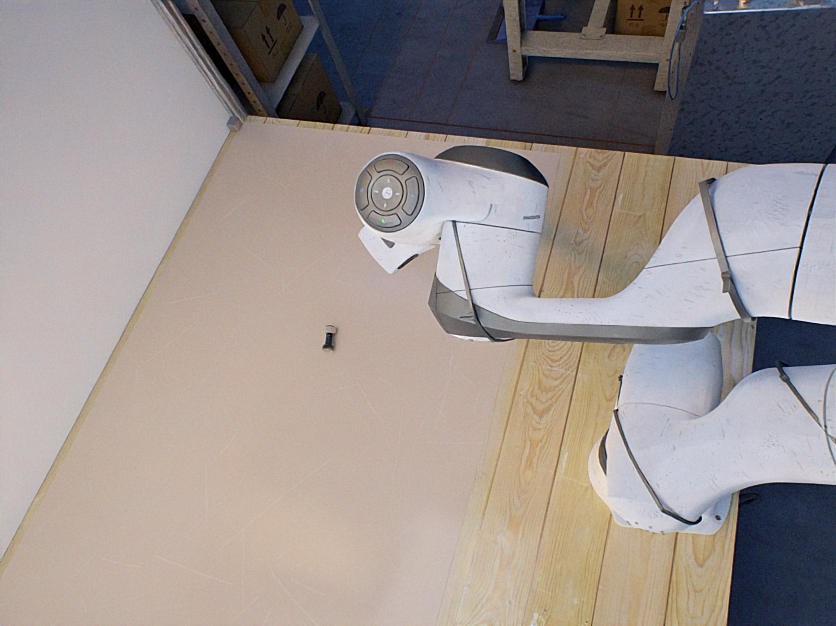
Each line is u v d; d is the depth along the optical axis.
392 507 1.033
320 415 1.137
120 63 1.189
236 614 1.011
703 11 1.383
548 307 0.499
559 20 2.623
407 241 0.549
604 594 0.908
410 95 2.621
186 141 1.400
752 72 1.502
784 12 1.340
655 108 2.306
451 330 0.551
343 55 2.831
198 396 1.214
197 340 1.275
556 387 1.063
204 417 1.190
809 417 0.501
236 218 1.403
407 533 1.008
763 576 1.575
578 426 1.025
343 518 1.043
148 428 1.206
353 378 1.156
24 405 1.133
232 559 1.054
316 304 1.249
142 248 1.335
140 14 1.212
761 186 0.386
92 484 1.179
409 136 1.399
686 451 0.587
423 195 0.494
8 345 1.080
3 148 1.004
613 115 2.335
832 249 0.356
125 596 1.066
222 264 1.351
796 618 1.521
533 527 0.971
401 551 0.998
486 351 1.121
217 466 1.137
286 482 1.094
